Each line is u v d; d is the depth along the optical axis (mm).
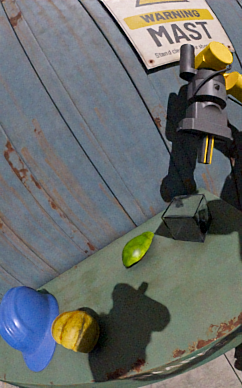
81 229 461
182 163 456
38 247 437
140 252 349
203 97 258
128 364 193
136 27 222
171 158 446
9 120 250
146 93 334
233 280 240
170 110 379
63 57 223
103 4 154
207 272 277
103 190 430
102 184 421
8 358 243
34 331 255
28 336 235
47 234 429
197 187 510
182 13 211
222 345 291
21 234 397
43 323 289
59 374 195
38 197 367
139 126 378
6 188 324
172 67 317
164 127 392
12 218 366
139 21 212
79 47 222
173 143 420
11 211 356
